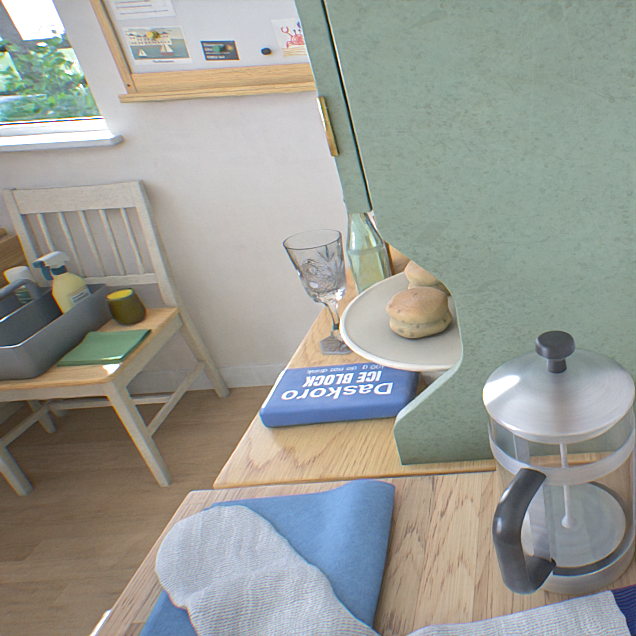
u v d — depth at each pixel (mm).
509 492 358
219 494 545
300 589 416
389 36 415
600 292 523
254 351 2066
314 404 673
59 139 1661
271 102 1659
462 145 455
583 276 515
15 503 1667
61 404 1780
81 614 1342
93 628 1309
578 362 402
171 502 1637
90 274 1900
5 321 1554
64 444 1890
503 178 469
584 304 529
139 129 1683
